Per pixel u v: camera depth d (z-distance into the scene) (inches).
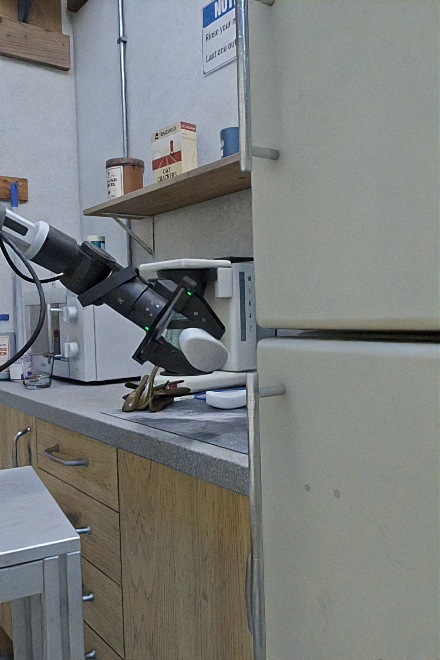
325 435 20.27
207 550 33.88
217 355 33.63
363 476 19.00
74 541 24.91
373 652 19.01
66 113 97.66
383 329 18.43
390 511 18.21
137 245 83.84
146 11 78.91
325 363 20.11
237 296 54.91
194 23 70.21
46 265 31.98
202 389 52.29
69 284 33.04
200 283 53.77
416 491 17.42
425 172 16.69
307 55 20.12
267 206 22.12
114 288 32.82
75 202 98.80
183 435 35.01
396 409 17.86
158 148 68.31
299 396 21.21
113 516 43.63
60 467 51.74
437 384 16.69
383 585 18.56
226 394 44.43
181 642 36.66
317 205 20.07
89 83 93.95
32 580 24.21
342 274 19.32
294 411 21.45
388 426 18.12
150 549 39.31
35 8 93.90
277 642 22.81
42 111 95.13
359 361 18.92
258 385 20.94
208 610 34.08
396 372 17.79
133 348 62.74
